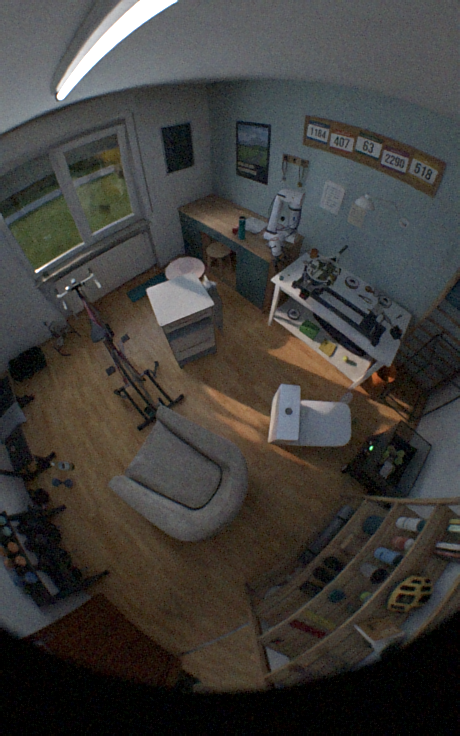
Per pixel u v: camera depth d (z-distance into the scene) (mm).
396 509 691
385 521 662
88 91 923
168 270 2608
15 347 2189
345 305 1846
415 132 942
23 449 1279
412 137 983
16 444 1294
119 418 1974
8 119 661
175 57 581
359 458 1456
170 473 1286
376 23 138
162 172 2441
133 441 1828
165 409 1524
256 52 543
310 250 2241
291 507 1383
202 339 2082
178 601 769
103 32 171
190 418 1991
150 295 1854
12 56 143
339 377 2165
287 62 672
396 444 1294
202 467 1318
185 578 953
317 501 1385
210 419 1982
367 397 1975
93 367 2344
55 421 1885
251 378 2242
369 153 1323
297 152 1828
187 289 1881
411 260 1520
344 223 1900
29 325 2233
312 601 411
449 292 1248
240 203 2863
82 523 1213
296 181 2044
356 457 1529
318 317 2381
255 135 2033
